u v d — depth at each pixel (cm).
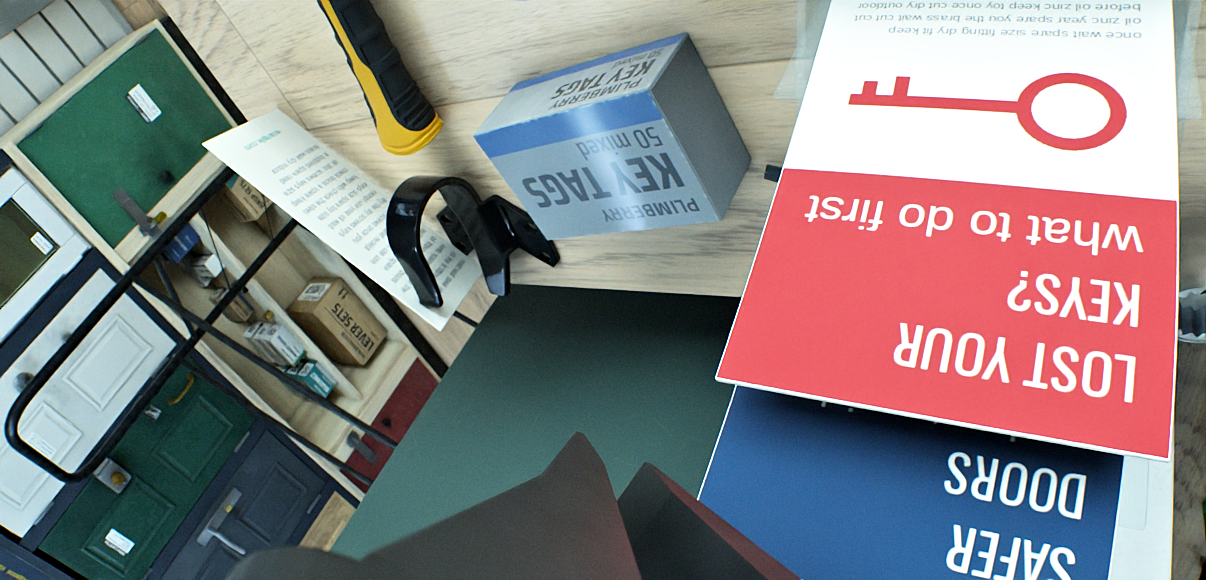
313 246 270.0
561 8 37.3
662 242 48.1
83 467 182.7
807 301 17.4
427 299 50.7
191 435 223.7
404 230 47.2
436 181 47.7
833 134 19.5
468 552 5.1
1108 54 17.0
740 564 8.9
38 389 147.1
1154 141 15.4
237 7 48.8
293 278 293.2
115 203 200.4
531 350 75.6
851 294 17.0
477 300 264.8
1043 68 17.7
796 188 19.2
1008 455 15.9
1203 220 28.3
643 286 52.6
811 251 18.0
